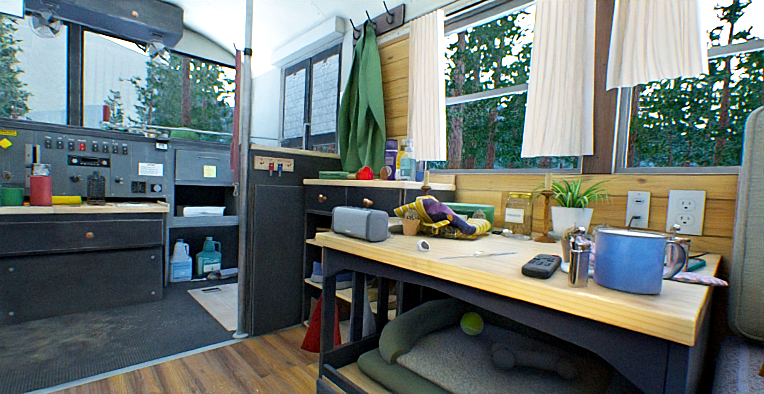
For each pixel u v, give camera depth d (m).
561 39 1.076
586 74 1.013
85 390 1.129
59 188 1.871
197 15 2.386
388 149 1.502
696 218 0.867
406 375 0.850
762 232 0.636
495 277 0.534
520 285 0.504
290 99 2.467
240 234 1.557
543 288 0.480
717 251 0.843
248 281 1.594
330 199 1.536
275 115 2.610
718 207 0.842
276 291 1.660
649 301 0.426
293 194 1.691
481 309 1.151
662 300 0.432
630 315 0.406
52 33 1.950
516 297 0.509
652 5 0.910
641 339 0.416
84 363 1.291
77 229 1.708
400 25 1.622
